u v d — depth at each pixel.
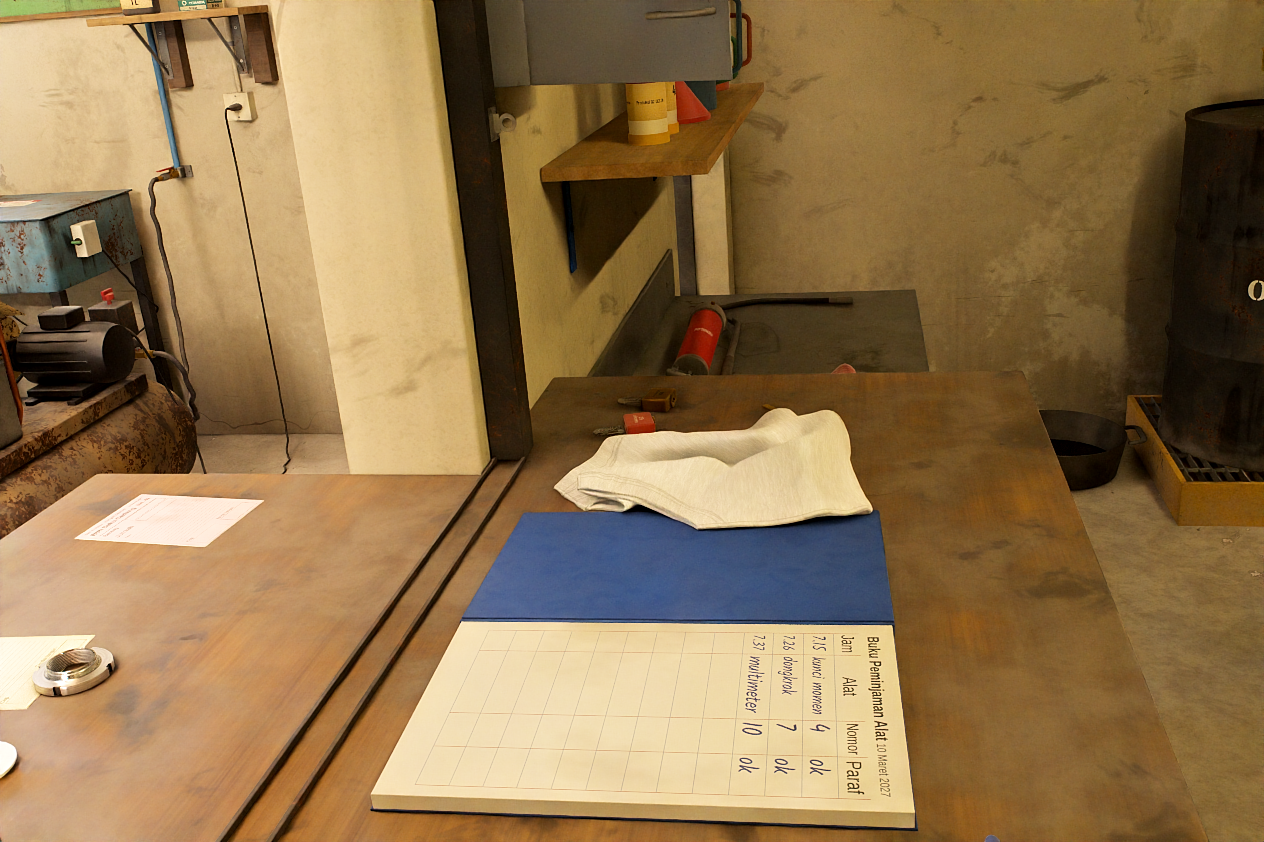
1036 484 1.122
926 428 1.273
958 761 0.750
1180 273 3.188
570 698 0.825
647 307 2.167
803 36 3.494
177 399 3.331
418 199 1.157
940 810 0.709
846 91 3.527
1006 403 1.324
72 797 0.785
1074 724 0.776
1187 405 3.224
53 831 0.754
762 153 3.636
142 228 4.108
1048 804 0.706
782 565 0.993
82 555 1.136
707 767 0.743
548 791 0.733
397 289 1.196
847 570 0.976
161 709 0.876
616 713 0.804
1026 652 0.859
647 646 0.881
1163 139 3.417
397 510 1.178
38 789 0.796
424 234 1.169
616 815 0.721
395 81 1.120
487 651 0.892
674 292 2.484
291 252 4.038
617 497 1.131
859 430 1.283
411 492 1.218
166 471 3.222
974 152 3.523
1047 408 3.760
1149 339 3.626
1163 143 3.421
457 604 0.990
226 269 4.106
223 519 1.189
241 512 1.202
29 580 1.094
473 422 1.234
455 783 0.747
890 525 1.065
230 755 0.815
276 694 0.883
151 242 4.121
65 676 0.907
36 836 0.750
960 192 3.572
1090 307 3.624
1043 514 1.062
